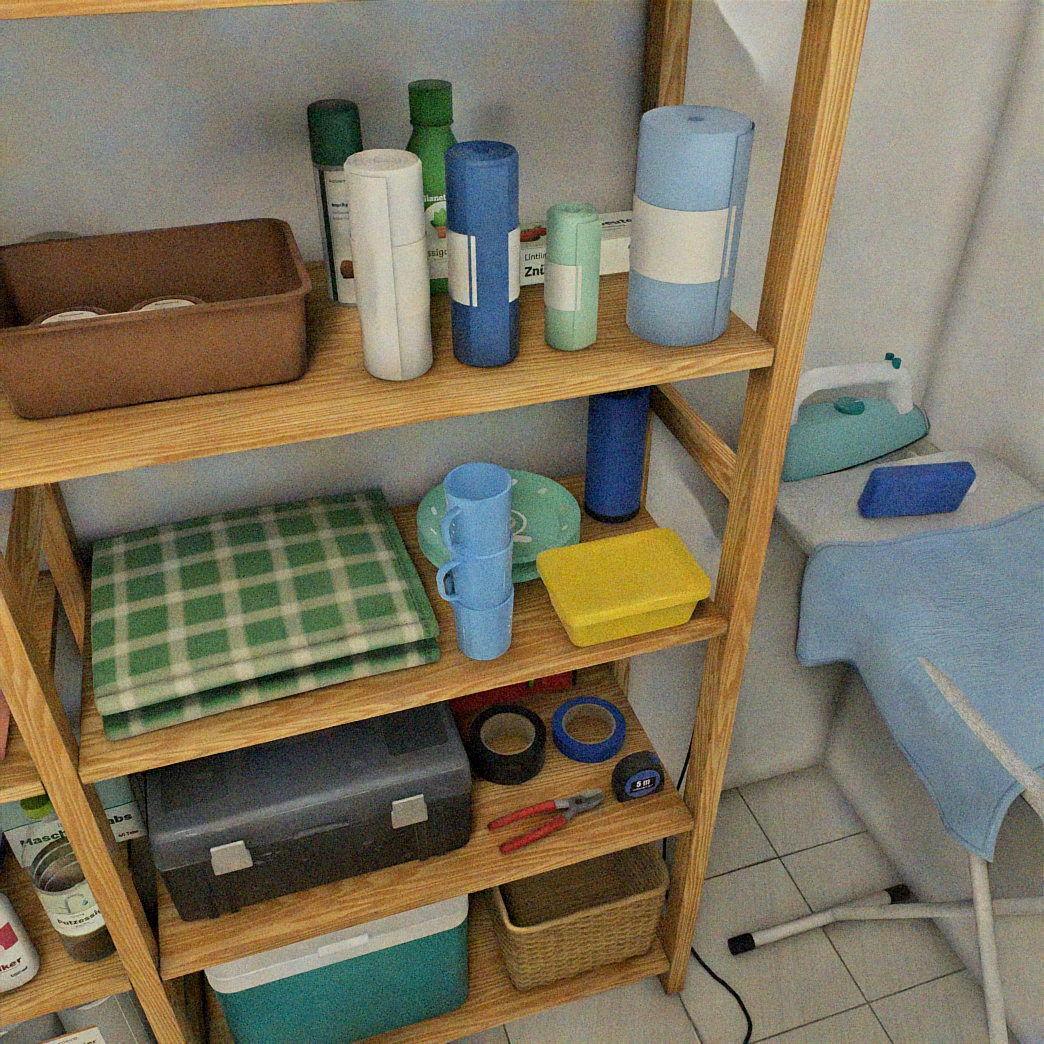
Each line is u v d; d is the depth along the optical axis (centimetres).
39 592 122.7
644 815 142.3
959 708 103.4
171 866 120.6
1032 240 131.0
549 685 160.7
